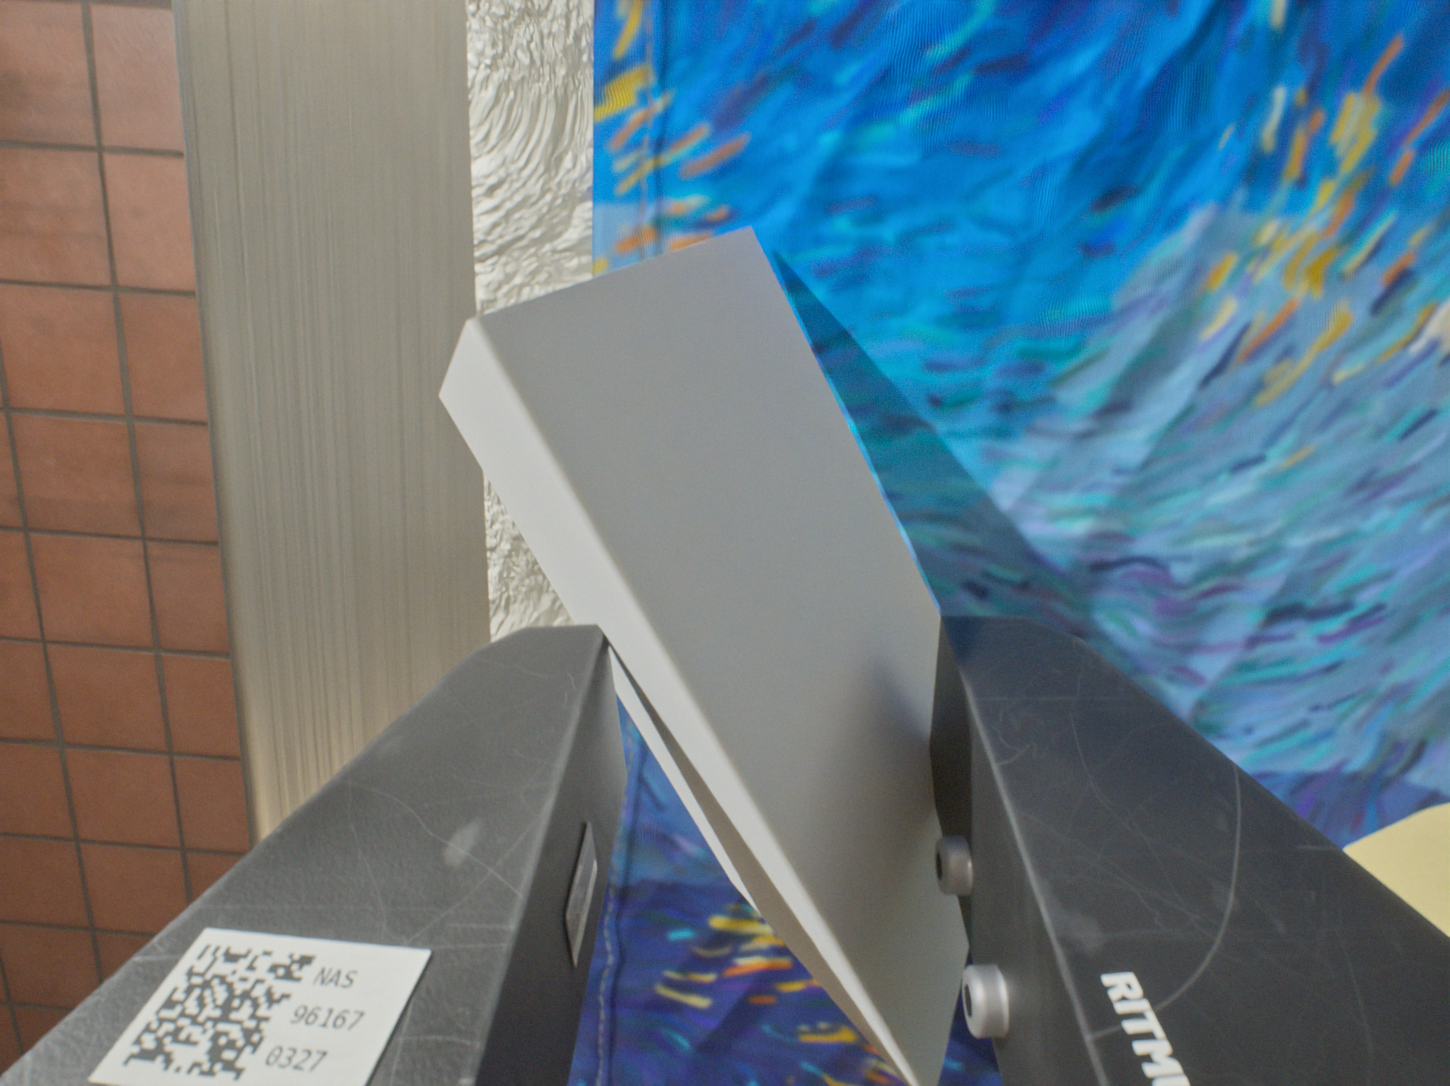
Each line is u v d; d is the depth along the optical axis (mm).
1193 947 60
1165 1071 52
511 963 62
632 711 124
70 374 1030
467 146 112
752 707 81
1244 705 130
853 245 113
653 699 94
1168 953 60
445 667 131
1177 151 109
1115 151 109
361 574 128
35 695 1146
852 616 103
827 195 111
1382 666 128
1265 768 133
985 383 118
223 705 1145
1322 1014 55
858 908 86
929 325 116
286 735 135
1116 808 73
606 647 102
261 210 114
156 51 933
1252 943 60
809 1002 146
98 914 1240
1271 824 70
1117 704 85
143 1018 58
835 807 88
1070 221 112
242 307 118
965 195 111
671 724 93
